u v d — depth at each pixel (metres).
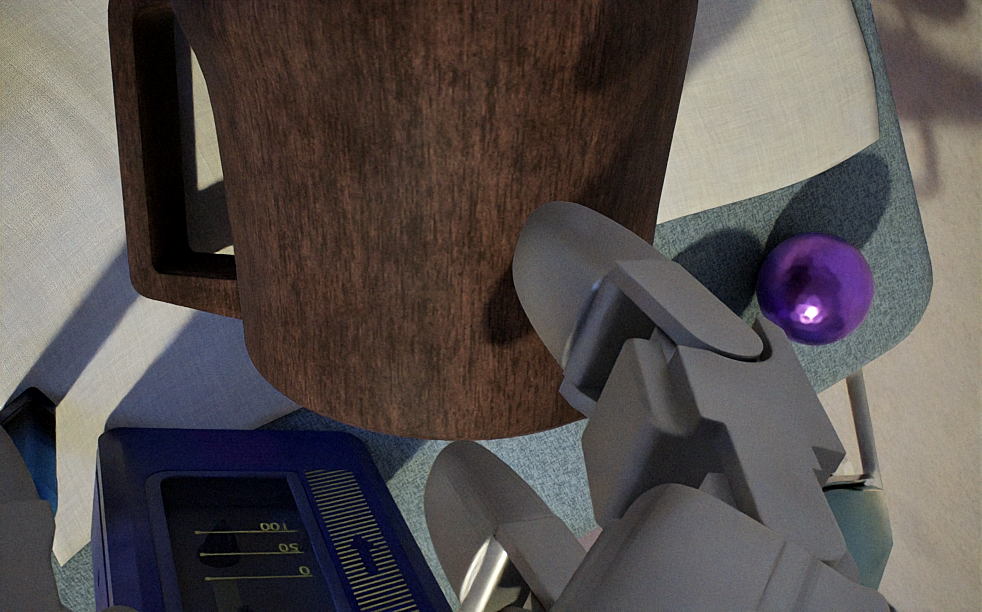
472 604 0.211
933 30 0.609
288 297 0.265
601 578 0.111
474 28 0.219
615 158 0.250
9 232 0.328
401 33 0.219
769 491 0.132
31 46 0.312
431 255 0.245
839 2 0.393
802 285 0.392
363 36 0.220
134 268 0.327
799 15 0.389
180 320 0.357
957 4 0.579
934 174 0.683
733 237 0.416
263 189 0.255
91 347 0.350
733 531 0.118
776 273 0.400
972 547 0.908
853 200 0.429
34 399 0.339
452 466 0.222
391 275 0.249
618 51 0.234
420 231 0.242
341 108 0.231
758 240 0.421
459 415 0.264
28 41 0.311
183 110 0.333
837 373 0.459
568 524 0.441
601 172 0.249
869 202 0.432
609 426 0.160
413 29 0.218
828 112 0.408
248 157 0.255
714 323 0.168
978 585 0.935
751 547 0.117
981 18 0.567
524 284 0.197
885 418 0.940
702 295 0.176
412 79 0.224
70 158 0.327
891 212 0.437
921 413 0.871
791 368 0.164
